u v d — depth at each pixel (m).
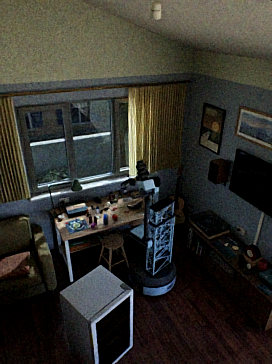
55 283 3.487
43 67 3.150
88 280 2.725
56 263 4.105
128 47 3.459
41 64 3.129
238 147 3.519
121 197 4.225
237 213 3.779
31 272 3.371
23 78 3.112
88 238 4.306
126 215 3.837
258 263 3.370
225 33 2.393
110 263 3.823
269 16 1.665
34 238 3.667
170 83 3.842
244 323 3.314
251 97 3.191
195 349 3.041
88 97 3.513
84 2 3.019
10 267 3.327
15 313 3.392
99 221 3.719
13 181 3.490
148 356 2.971
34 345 3.058
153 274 3.494
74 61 3.263
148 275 3.527
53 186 3.891
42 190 3.846
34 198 3.748
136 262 3.717
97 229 3.574
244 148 3.437
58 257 4.211
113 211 3.920
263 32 2.013
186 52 3.823
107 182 4.149
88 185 4.066
